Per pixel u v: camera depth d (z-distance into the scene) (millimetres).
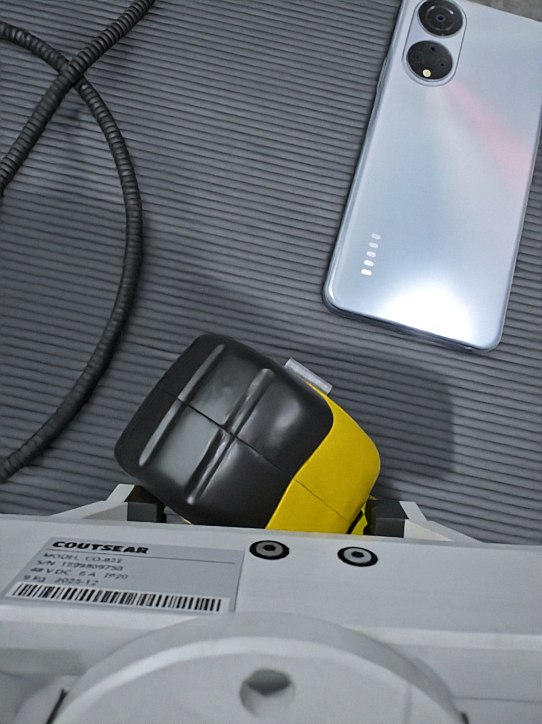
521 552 126
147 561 112
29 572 105
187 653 68
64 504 222
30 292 239
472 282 244
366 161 253
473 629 97
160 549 117
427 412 240
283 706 70
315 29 276
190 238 249
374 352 244
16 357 232
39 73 260
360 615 99
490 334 240
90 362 228
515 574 117
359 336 245
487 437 239
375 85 272
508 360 247
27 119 255
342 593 106
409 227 248
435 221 249
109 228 247
